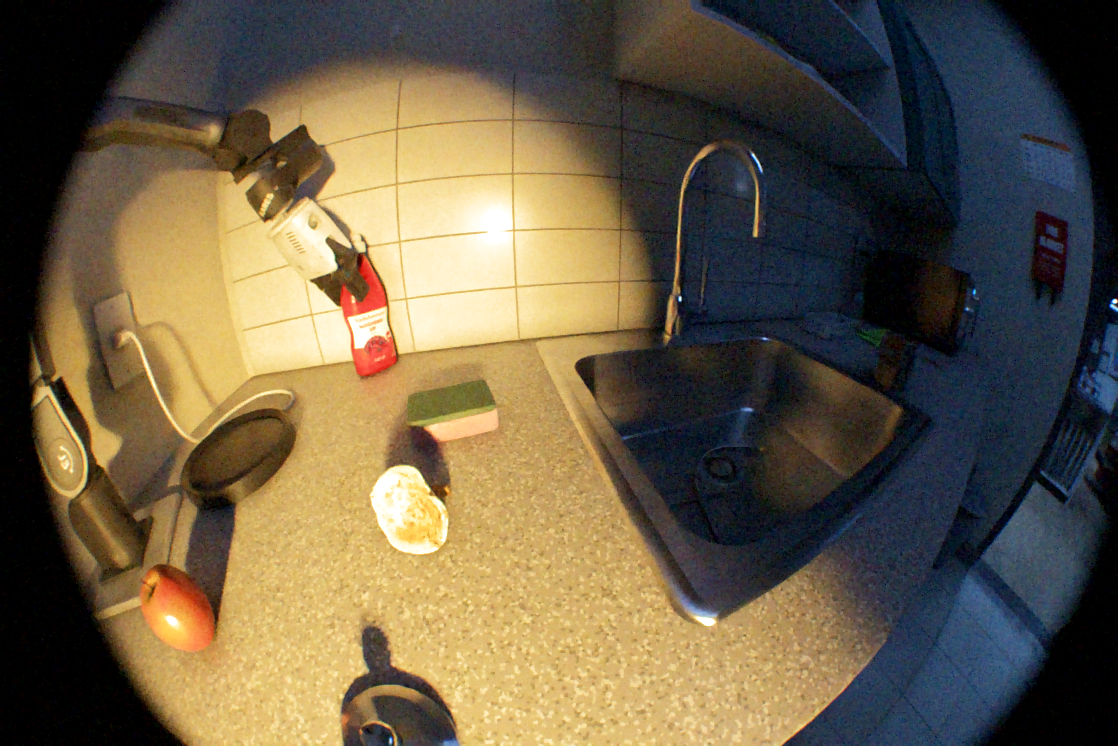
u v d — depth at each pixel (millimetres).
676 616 141
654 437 582
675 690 98
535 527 207
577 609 149
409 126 367
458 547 185
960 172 483
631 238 563
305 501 192
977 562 444
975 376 407
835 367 463
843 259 784
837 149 513
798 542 172
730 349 596
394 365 471
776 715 69
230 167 154
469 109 386
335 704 61
